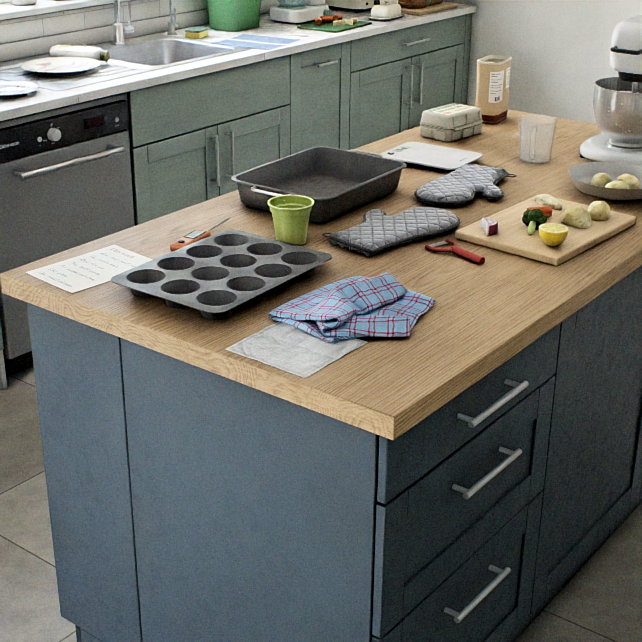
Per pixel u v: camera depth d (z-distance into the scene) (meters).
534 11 5.142
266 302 1.992
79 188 3.640
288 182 2.627
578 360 2.237
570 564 2.504
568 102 5.184
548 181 2.684
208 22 4.749
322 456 1.772
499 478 2.069
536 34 5.173
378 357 1.790
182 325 1.898
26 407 3.523
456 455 1.881
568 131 3.126
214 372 1.821
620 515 2.711
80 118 3.563
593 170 2.674
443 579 1.969
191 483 2.003
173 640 2.201
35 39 4.058
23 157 3.432
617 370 2.440
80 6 4.170
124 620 2.288
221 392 1.872
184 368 1.911
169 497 2.057
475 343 1.842
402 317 1.861
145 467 2.072
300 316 1.877
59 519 2.316
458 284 2.077
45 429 2.239
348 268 2.147
